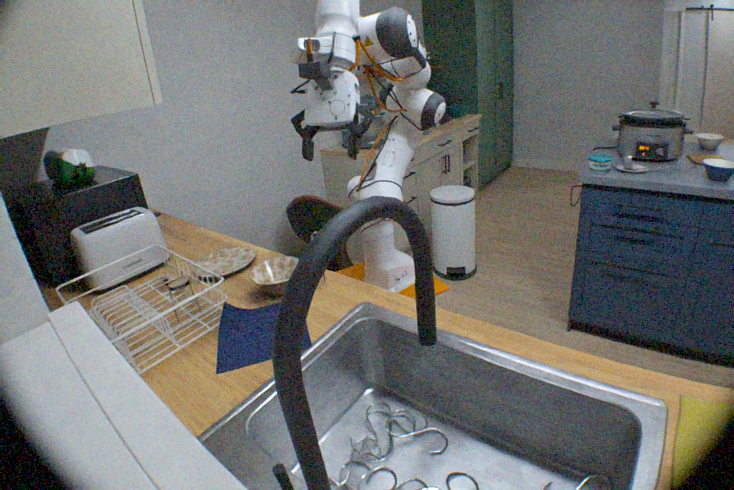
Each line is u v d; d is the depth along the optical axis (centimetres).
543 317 210.6
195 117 201.4
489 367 70.3
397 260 127.4
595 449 60.4
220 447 56.5
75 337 48.8
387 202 35.9
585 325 194.5
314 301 94.8
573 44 409.1
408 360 83.4
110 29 62.5
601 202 164.6
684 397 53.7
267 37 232.0
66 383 40.0
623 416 55.5
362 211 32.9
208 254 123.3
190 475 29.3
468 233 251.8
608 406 57.3
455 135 332.5
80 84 60.1
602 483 59.4
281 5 236.9
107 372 41.9
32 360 43.7
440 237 255.6
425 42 382.9
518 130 481.2
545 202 371.0
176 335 85.9
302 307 28.1
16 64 51.3
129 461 30.3
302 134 69.8
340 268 247.1
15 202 127.6
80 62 59.5
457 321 82.0
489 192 414.4
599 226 169.1
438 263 265.2
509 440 71.9
